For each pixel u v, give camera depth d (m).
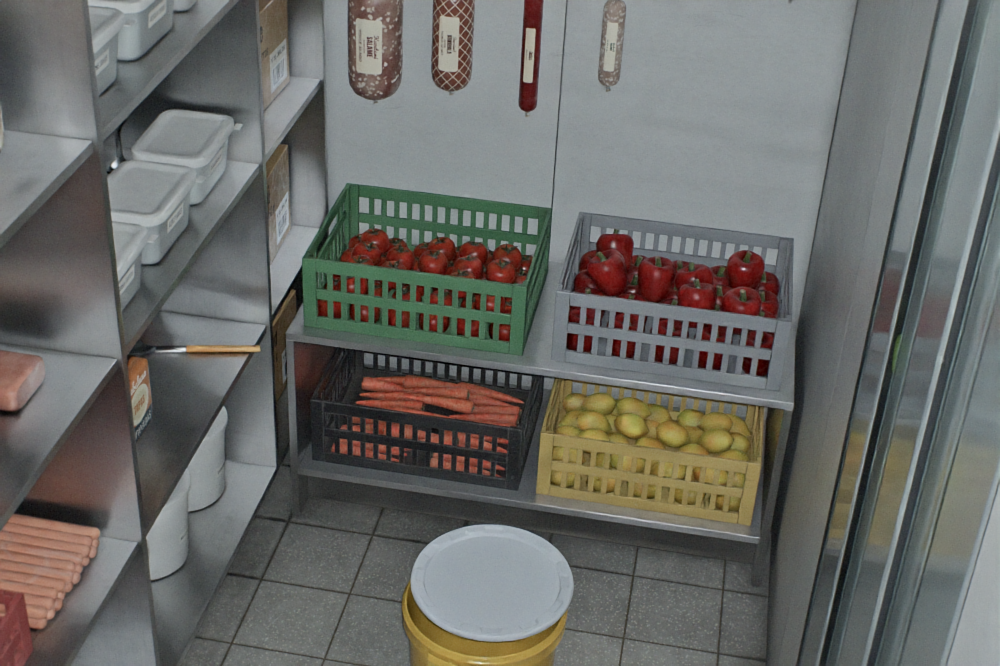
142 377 2.755
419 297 3.220
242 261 3.072
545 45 3.209
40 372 2.261
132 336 2.398
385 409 3.267
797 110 3.181
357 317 3.149
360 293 3.119
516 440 3.241
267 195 3.257
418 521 3.424
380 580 3.250
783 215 3.318
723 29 3.117
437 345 3.143
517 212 3.343
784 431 3.058
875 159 2.317
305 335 3.154
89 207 2.200
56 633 2.355
